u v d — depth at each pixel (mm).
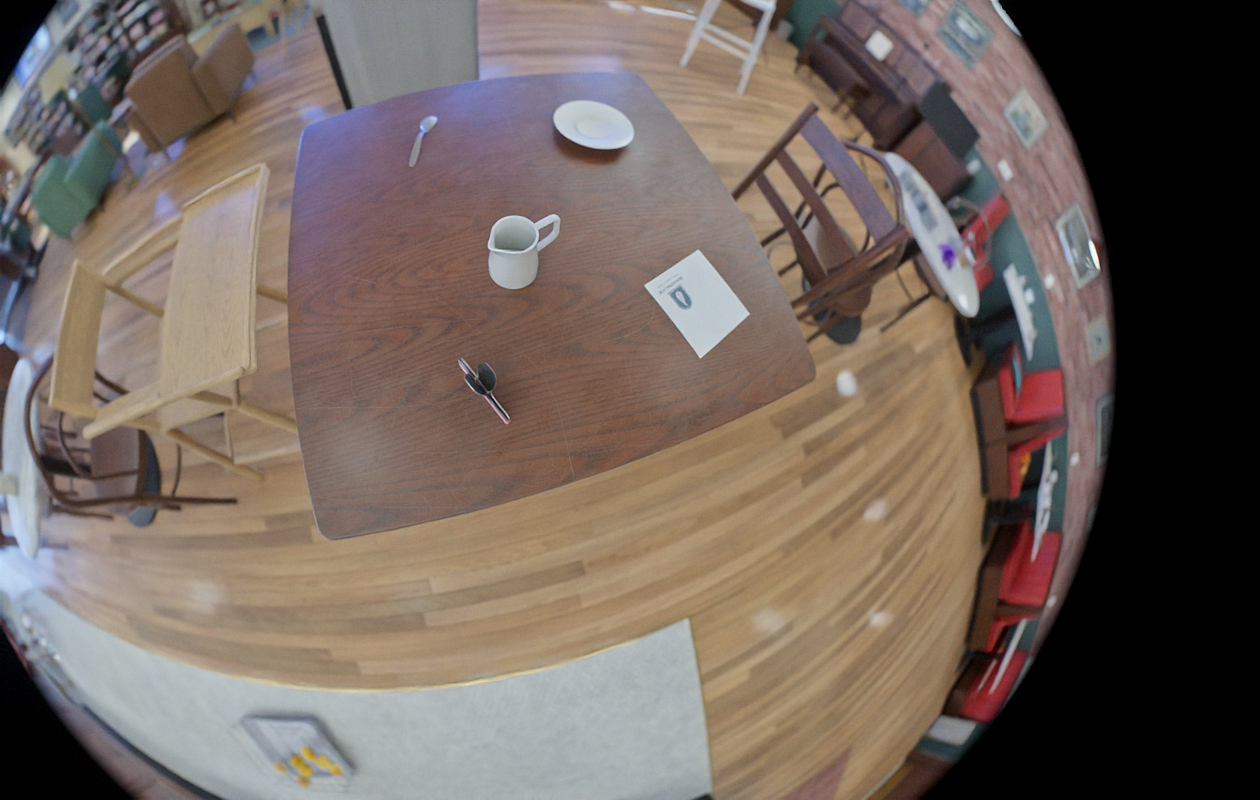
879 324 1409
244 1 1753
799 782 574
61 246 1272
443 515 385
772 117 1856
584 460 413
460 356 439
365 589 970
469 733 819
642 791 708
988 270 1240
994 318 1277
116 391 573
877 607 957
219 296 420
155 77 852
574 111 565
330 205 496
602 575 1036
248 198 474
